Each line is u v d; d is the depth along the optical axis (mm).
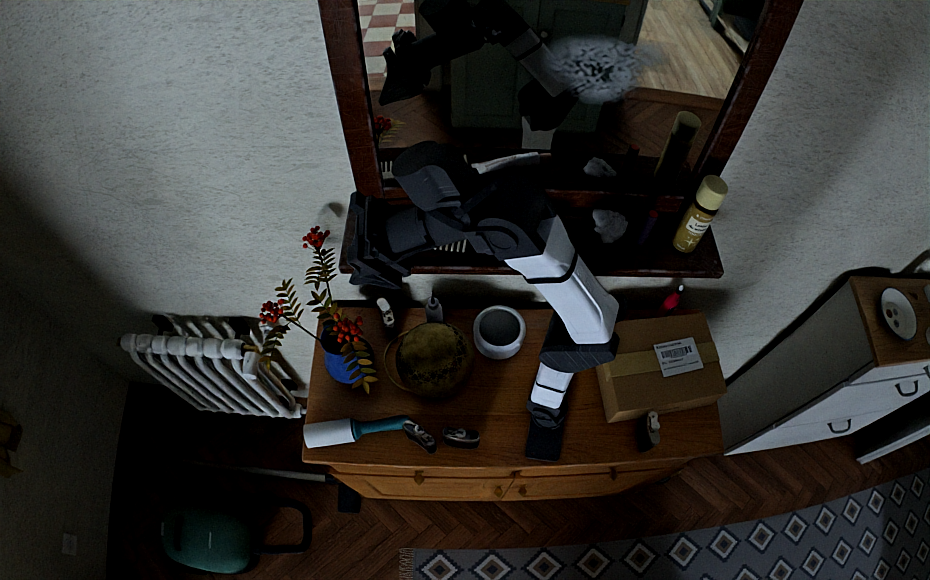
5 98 524
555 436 1013
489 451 1005
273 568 1531
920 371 1033
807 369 1244
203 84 610
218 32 537
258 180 804
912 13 431
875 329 966
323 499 1683
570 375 780
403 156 526
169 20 502
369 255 558
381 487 1352
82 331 1367
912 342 949
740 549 1591
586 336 640
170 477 1662
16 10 392
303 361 1519
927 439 1775
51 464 1212
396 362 1003
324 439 960
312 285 1116
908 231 899
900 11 437
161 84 595
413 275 1084
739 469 1765
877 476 1705
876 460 1745
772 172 780
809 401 1224
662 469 1168
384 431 1018
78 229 879
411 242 575
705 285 1129
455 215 523
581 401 1064
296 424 1821
